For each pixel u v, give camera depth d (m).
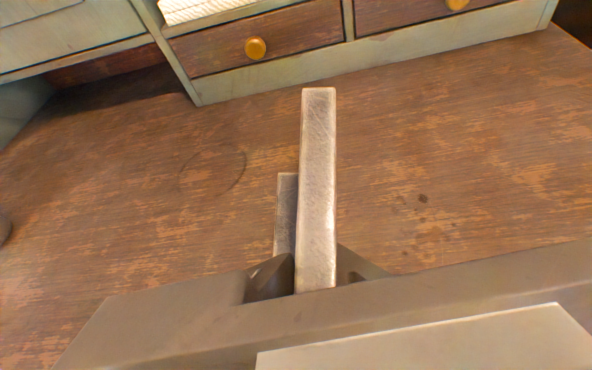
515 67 0.297
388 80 0.335
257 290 0.059
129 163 0.356
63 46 0.330
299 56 0.345
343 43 0.334
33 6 0.294
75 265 0.272
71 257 0.280
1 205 0.366
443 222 0.212
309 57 0.346
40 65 0.349
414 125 0.280
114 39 0.325
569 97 0.256
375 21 0.315
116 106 0.464
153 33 0.321
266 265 0.084
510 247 0.190
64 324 0.235
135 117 0.426
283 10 0.305
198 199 0.288
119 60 0.527
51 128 0.472
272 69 0.358
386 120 0.294
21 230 0.325
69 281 0.262
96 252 0.276
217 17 0.309
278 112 0.347
